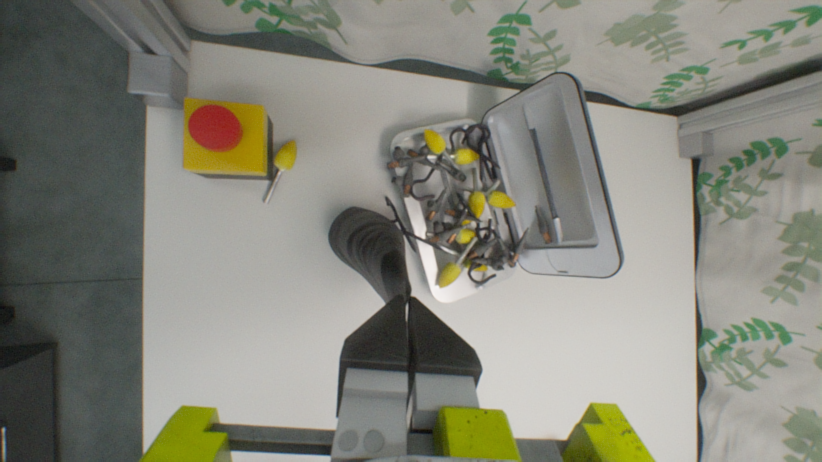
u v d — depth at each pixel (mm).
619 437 97
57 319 937
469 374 110
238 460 316
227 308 317
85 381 954
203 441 91
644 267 504
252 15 306
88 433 952
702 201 544
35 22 936
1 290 897
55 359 932
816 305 405
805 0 279
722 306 510
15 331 905
